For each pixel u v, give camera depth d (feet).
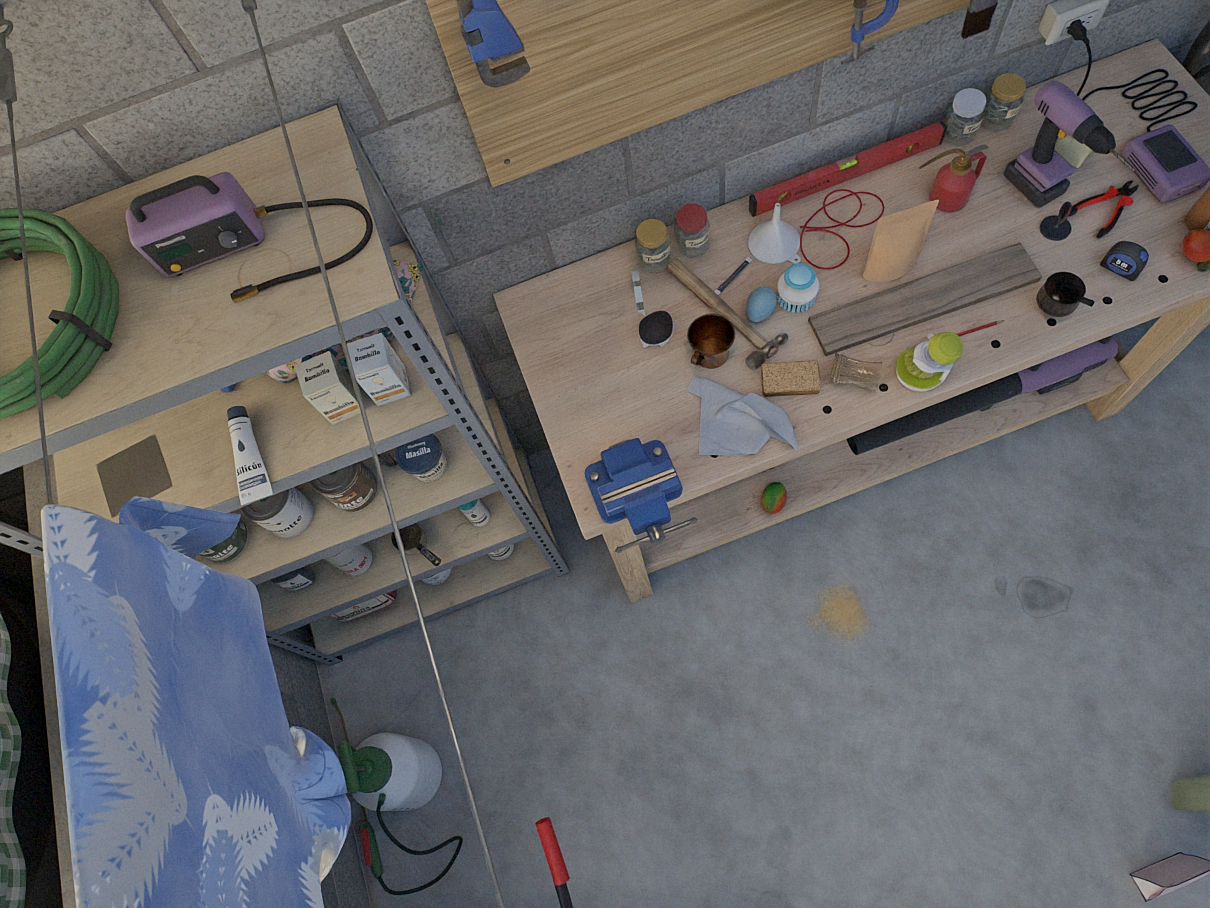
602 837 7.504
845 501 8.328
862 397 5.613
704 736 7.701
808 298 5.773
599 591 8.321
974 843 7.110
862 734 7.534
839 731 7.568
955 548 8.023
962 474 8.274
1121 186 5.937
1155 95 6.162
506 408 7.905
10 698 5.145
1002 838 7.097
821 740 7.560
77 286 3.915
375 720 8.146
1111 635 7.563
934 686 7.601
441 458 5.975
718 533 7.546
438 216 5.441
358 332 4.025
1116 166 6.001
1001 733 7.390
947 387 5.561
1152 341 7.116
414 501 6.058
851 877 7.137
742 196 6.345
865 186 6.214
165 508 3.015
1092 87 6.272
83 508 5.067
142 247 3.895
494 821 7.671
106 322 4.006
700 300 6.045
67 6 3.607
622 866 7.398
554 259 6.238
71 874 4.761
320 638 8.176
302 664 8.090
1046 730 7.352
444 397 4.777
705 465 5.583
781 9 4.806
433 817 7.752
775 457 5.542
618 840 7.478
